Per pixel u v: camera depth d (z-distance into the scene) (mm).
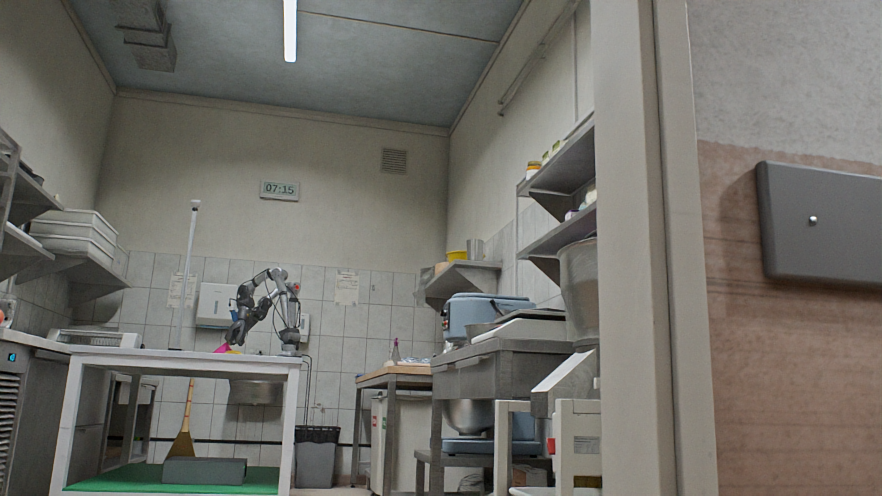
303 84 5405
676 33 746
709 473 629
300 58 4997
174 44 4618
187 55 5002
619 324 733
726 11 788
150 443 4948
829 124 784
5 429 2412
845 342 715
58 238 3965
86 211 4032
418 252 5797
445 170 6042
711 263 699
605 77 827
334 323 5482
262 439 5140
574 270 1670
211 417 5092
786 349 695
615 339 739
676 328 657
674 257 676
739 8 794
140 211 5333
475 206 4954
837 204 735
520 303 3236
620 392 717
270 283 5439
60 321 4725
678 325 658
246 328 3411
